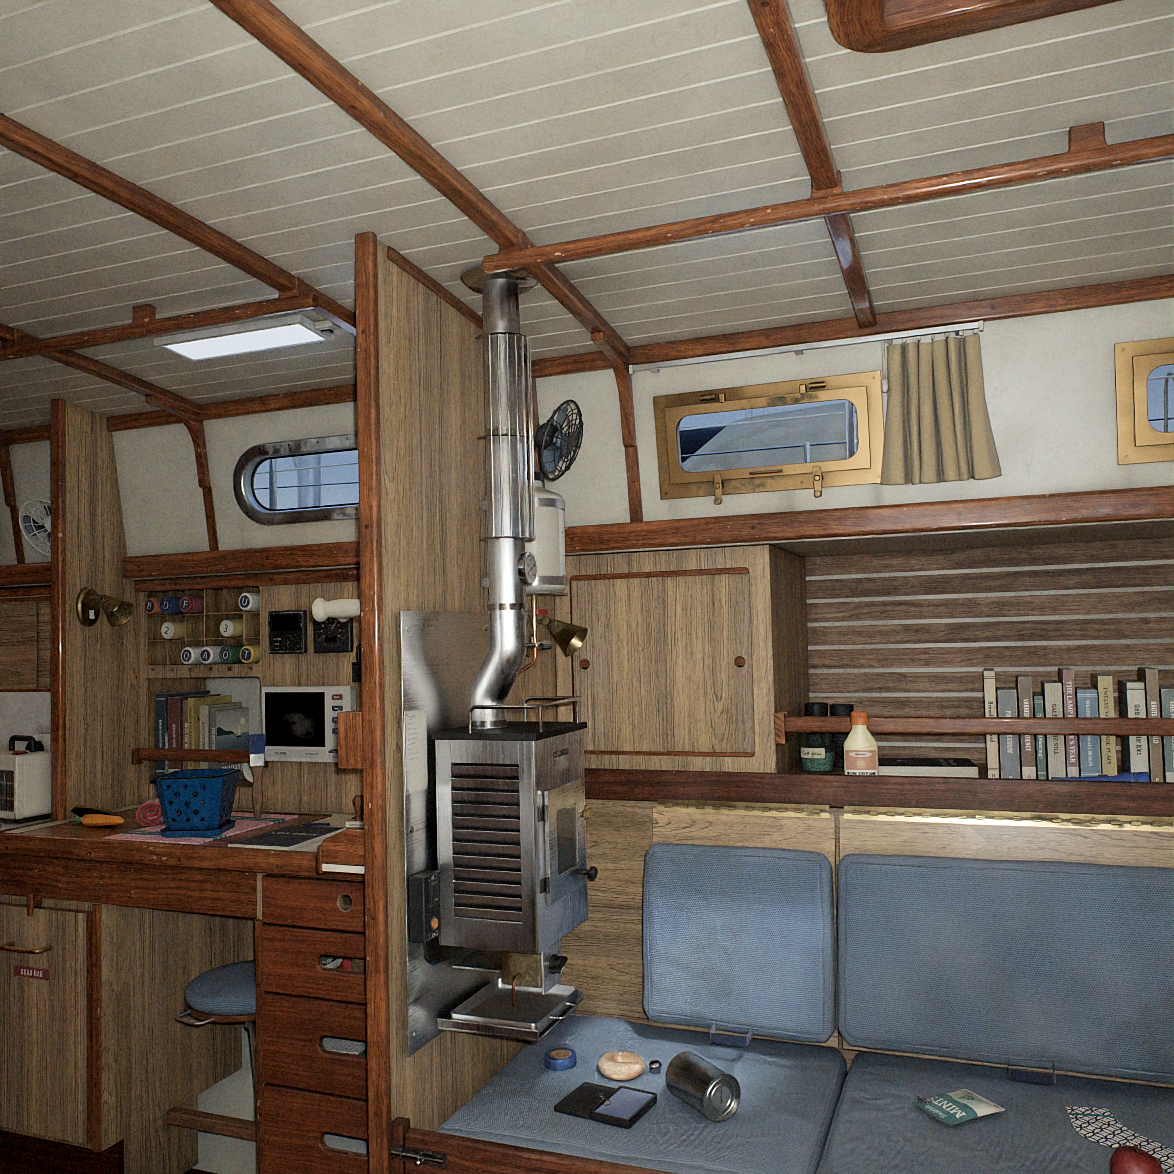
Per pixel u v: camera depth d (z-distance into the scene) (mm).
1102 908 1736
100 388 2553
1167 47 1230
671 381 2223
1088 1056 1708
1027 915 1775
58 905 2281
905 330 2030
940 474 2007
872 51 1199
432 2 1120
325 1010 1997
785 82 1248
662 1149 1600
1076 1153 1553
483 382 2095
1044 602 2434
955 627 2511
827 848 1988
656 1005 1986
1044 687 2043
